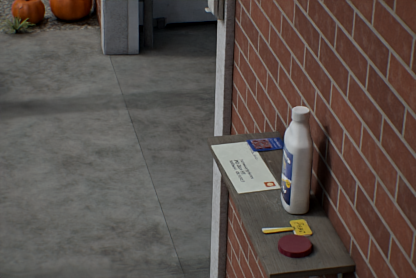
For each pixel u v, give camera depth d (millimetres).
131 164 5317
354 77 2328
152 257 4639
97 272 4535
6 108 5798
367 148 2284
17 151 5401
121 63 6325
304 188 2550
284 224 2547
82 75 6172
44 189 5096
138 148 5457
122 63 6325
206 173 5259
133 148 5455
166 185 5154
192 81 6140
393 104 2123
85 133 5579
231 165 2775
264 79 3047
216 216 3676
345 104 2398
